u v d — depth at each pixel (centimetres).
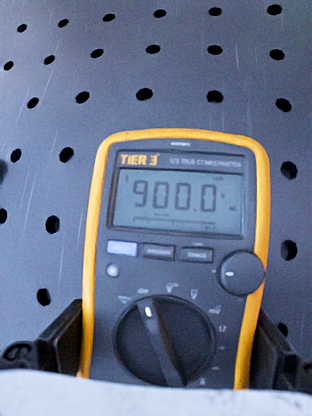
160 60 15.3
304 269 11.3
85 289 9.3
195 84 14.5
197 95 14.3
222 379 7.7
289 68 13.8
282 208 12.1
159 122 14.2
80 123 15.1
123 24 16.8
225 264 8.2
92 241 9.5
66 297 13.0
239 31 15.0
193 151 9.7
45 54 17.5
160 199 9.7
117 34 16.6
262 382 7.1
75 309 9.4
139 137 10.2
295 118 13.0
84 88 15.8
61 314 8.8
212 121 13.8
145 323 8.1
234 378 7.7
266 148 12.9
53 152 15.0
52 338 7.1
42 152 15.2
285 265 11.5
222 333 8.1
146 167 10.0
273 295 11.3
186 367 8.2
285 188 12.3
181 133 9.9
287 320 10.9
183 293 8.6
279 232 11.9
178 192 9.7
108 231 9.5
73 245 13.5
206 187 9.5
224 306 8.3
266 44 14.4
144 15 16.7
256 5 15.3
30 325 12.9
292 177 13.2
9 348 6.4
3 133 16.3
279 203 12.2
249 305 8.1
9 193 15.0
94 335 8.8
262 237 8.6
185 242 9.0
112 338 8.6
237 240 8.7
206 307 8.4
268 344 7.2
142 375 8.2
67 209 14.0
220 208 9.3
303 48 13.9
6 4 19.8
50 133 15.4
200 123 13.8
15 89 17.1
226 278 8.1
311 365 6.1
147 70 15.3
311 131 12.7
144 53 15.7
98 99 15.3
